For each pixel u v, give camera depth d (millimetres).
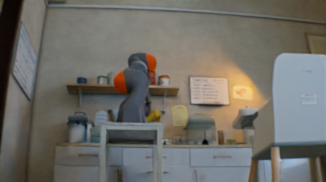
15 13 2702
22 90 2967
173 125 3446
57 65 3518
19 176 2872
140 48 3698
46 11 3724
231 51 3821
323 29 4112
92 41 3660
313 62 1578
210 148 2924
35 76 3436
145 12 3863
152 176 2731
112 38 3700
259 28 3979
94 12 3787
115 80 2479
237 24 3958
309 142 1497
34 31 3299
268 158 1735
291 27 4049
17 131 2838
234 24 3952
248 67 3778
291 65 1566
